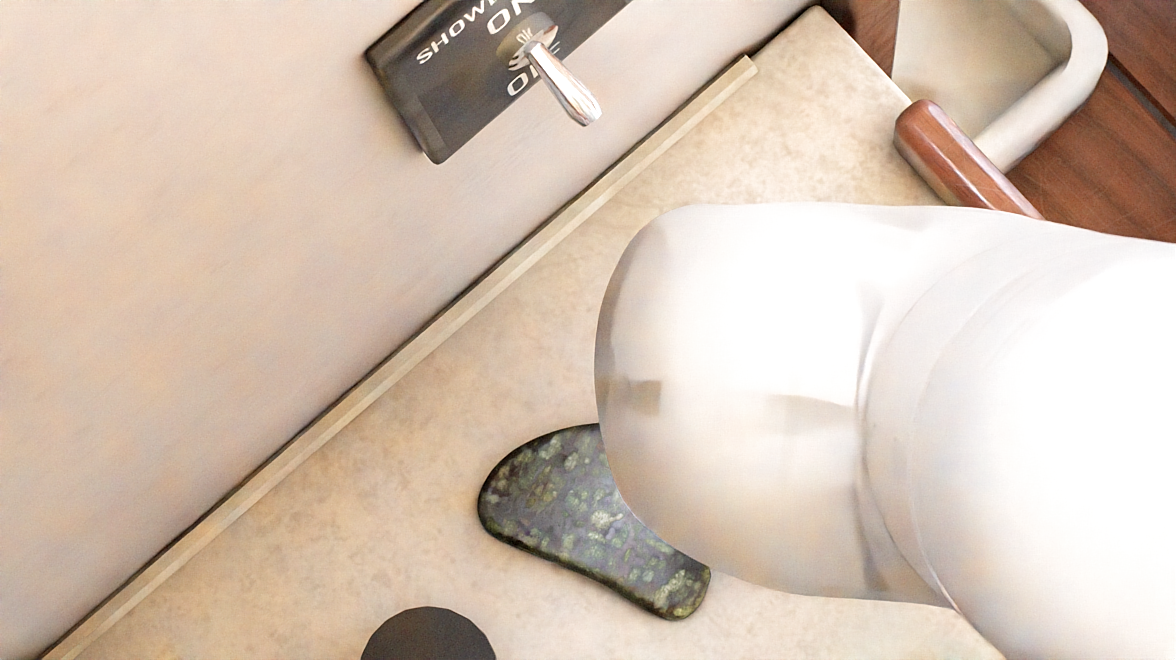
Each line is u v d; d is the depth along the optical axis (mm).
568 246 860
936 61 1716
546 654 837
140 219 590
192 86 547
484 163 752
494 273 857
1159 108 1705
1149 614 387
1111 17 1718
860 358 507
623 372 543
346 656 846
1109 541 389
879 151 851
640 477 540
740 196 855
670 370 521
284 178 637
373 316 804
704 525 526
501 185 785
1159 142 1699
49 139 516
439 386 857
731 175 856
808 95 857
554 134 780
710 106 858
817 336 508
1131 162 1699
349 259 735
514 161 773
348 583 850
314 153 638
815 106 857
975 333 437
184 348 694
